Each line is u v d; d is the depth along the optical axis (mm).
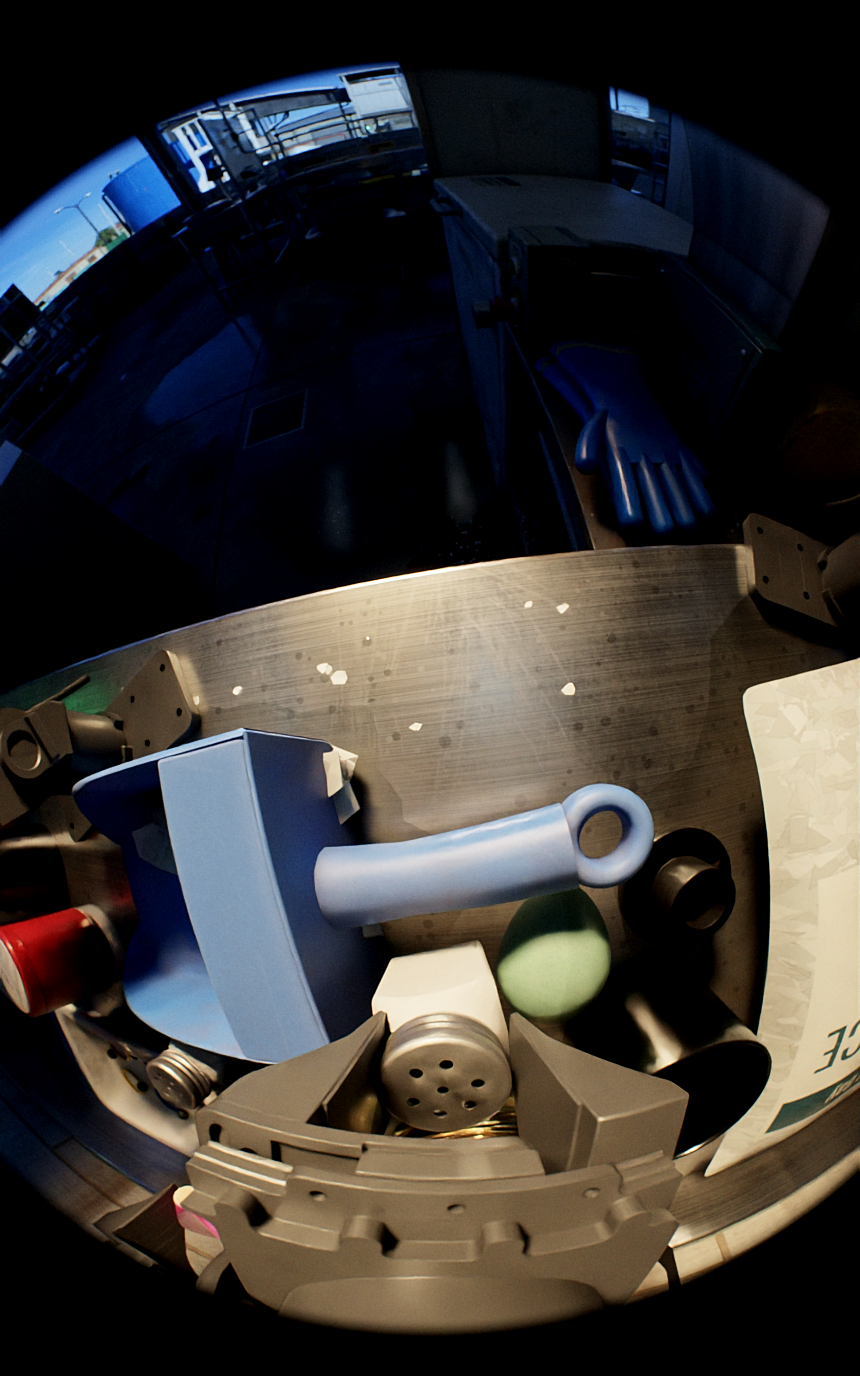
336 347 1469
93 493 1622
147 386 1762
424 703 236
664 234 295
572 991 146
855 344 113
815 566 197
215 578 1324
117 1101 189
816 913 119
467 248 511
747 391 228
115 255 1513
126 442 1651
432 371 1343
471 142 315
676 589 223
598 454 348
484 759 227
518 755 224
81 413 1964
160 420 1616
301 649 254
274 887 133
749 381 215
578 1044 160
